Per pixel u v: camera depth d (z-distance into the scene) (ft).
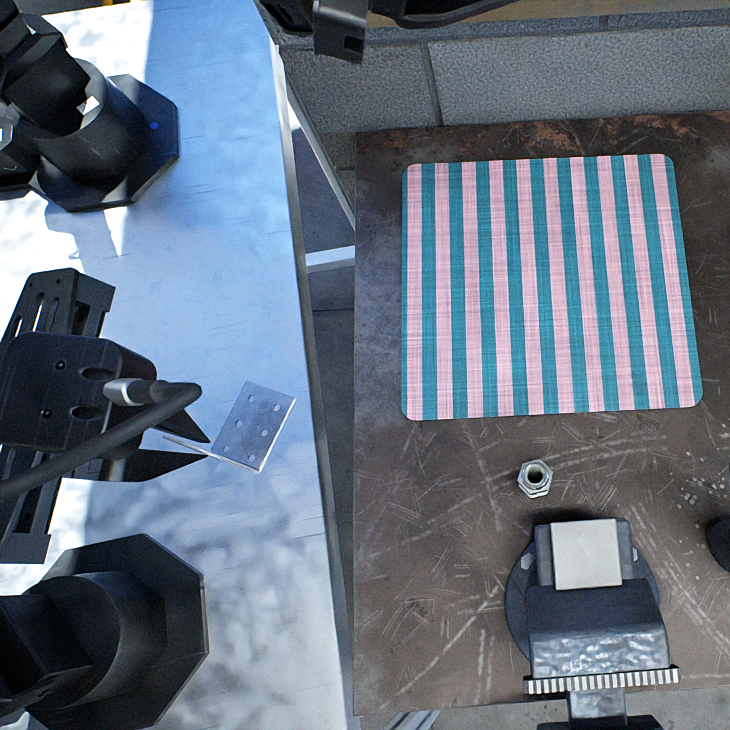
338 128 2.571
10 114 2.419
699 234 2.457
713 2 2.060
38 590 1.950
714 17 2.189
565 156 2.549
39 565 2.231
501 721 4.626
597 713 1.755
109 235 2.583
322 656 2.155
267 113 2.747
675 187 2.501
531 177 2.510
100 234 2.584
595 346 2.318
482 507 2.169
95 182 2.616
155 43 2.845
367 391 2.279
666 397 2.267
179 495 2.300
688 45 2.298
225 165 2.675
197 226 2.596
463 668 2.030
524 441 2.232
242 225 2.599
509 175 2.512
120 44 2.842
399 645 2.048
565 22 2.162
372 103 2.453
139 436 0.848
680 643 2.054
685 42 2.284
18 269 2.540
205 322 2.483
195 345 2.456
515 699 2.007
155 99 2.728
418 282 2.384
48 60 2.302
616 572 1.769
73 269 1.013
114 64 2.813
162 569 2.201
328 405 5.265
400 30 2.144
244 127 2.727
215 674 2.138
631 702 4.665
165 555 2.214
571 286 2.383
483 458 2.215
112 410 0.788
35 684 1.703
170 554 2.215
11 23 2.004
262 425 1.439
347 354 5.387
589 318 2.348
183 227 2.595
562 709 4.650
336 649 2.161
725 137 2.577
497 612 2.077
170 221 2.602
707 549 2.135
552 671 1.571
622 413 2.261
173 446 2.349
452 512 2.164
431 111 2.517
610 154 2.553
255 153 2.692
